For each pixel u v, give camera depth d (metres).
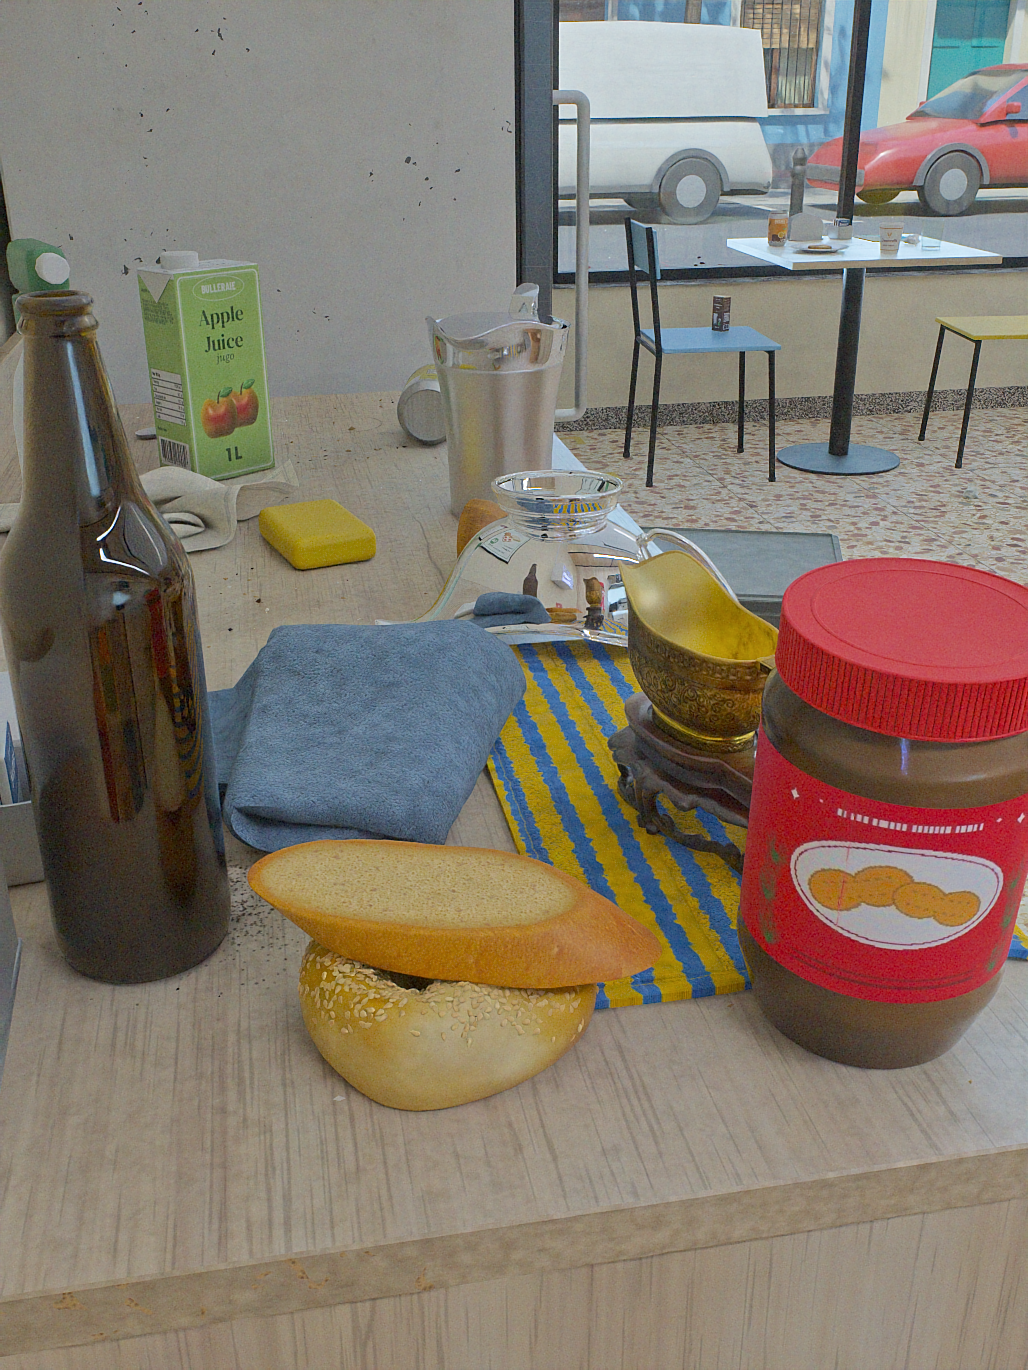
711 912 0.585
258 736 0.666
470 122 1.566
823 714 0.439
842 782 0.435
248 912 0.596
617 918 0.493
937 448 5.018
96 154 1.508
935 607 0.455
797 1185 0.448
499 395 1.062
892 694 0.416
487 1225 0.431
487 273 1.638
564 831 0.649
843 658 0.421
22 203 1.515
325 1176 0.451
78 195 1.522
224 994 0.542
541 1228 0.435
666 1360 0.476
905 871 0.441
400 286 1.626
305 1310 0.435
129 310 1.581
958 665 0.418
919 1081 0.491
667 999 0.534
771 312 5.280
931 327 5.425
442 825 0.627
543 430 1.095
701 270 5.264
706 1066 0.499
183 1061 0.505
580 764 0.713
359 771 0.636
